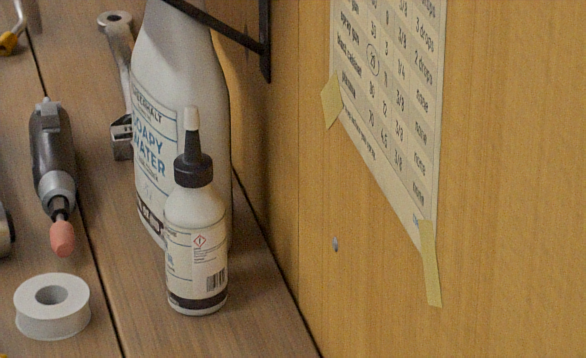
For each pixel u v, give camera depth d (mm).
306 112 1117
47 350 1160
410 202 910
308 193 1140
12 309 1202
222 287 1191
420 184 889
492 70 763
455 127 823
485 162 787
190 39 1181
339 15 1004
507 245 772
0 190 1344
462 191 825
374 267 1000
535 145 723
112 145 1383
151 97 1208
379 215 975
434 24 833
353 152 1014
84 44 1570
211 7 1393
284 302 1207
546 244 725
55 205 1275
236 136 1358
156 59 1198
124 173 1366
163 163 1217
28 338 1172
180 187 1157
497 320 799
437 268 878
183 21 1179
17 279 1235
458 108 815
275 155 1226
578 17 661
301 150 1144
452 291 860
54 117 1328
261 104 1251
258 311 1198
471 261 825
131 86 1246
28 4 1647
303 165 1144
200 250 1163
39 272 1242
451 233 850
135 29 1597
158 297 1214
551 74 695
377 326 1010
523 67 725
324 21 1042
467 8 785
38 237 1284
